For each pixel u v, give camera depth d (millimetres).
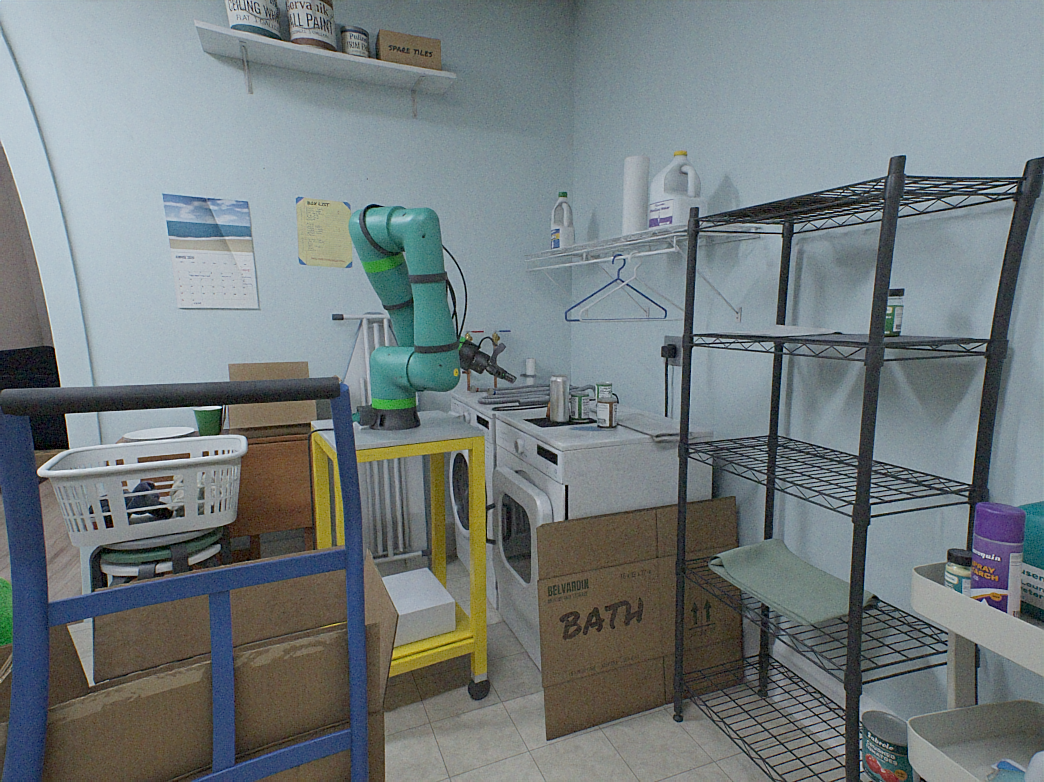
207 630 1171
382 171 2768
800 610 1547
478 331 2999
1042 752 1140
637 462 1935
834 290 1741
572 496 1859
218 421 2418
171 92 2451
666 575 1978
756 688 2085
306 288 2715
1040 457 1341
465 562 2911
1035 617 1192
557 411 2126
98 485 2138
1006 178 1272
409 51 2564
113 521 1929
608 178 2809
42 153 2334
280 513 2488
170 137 2464
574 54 3036
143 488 2096
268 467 2445
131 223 2454
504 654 2260
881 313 1198
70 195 2384
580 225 3081
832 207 1487
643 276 2592
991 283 1394
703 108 2198
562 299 3200
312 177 2664
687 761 1764
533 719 1922
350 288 2784
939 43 1492
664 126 2408
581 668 1868
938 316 1492
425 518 2898
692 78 2245
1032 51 1353
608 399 2036
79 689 1074
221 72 2499
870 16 1634
